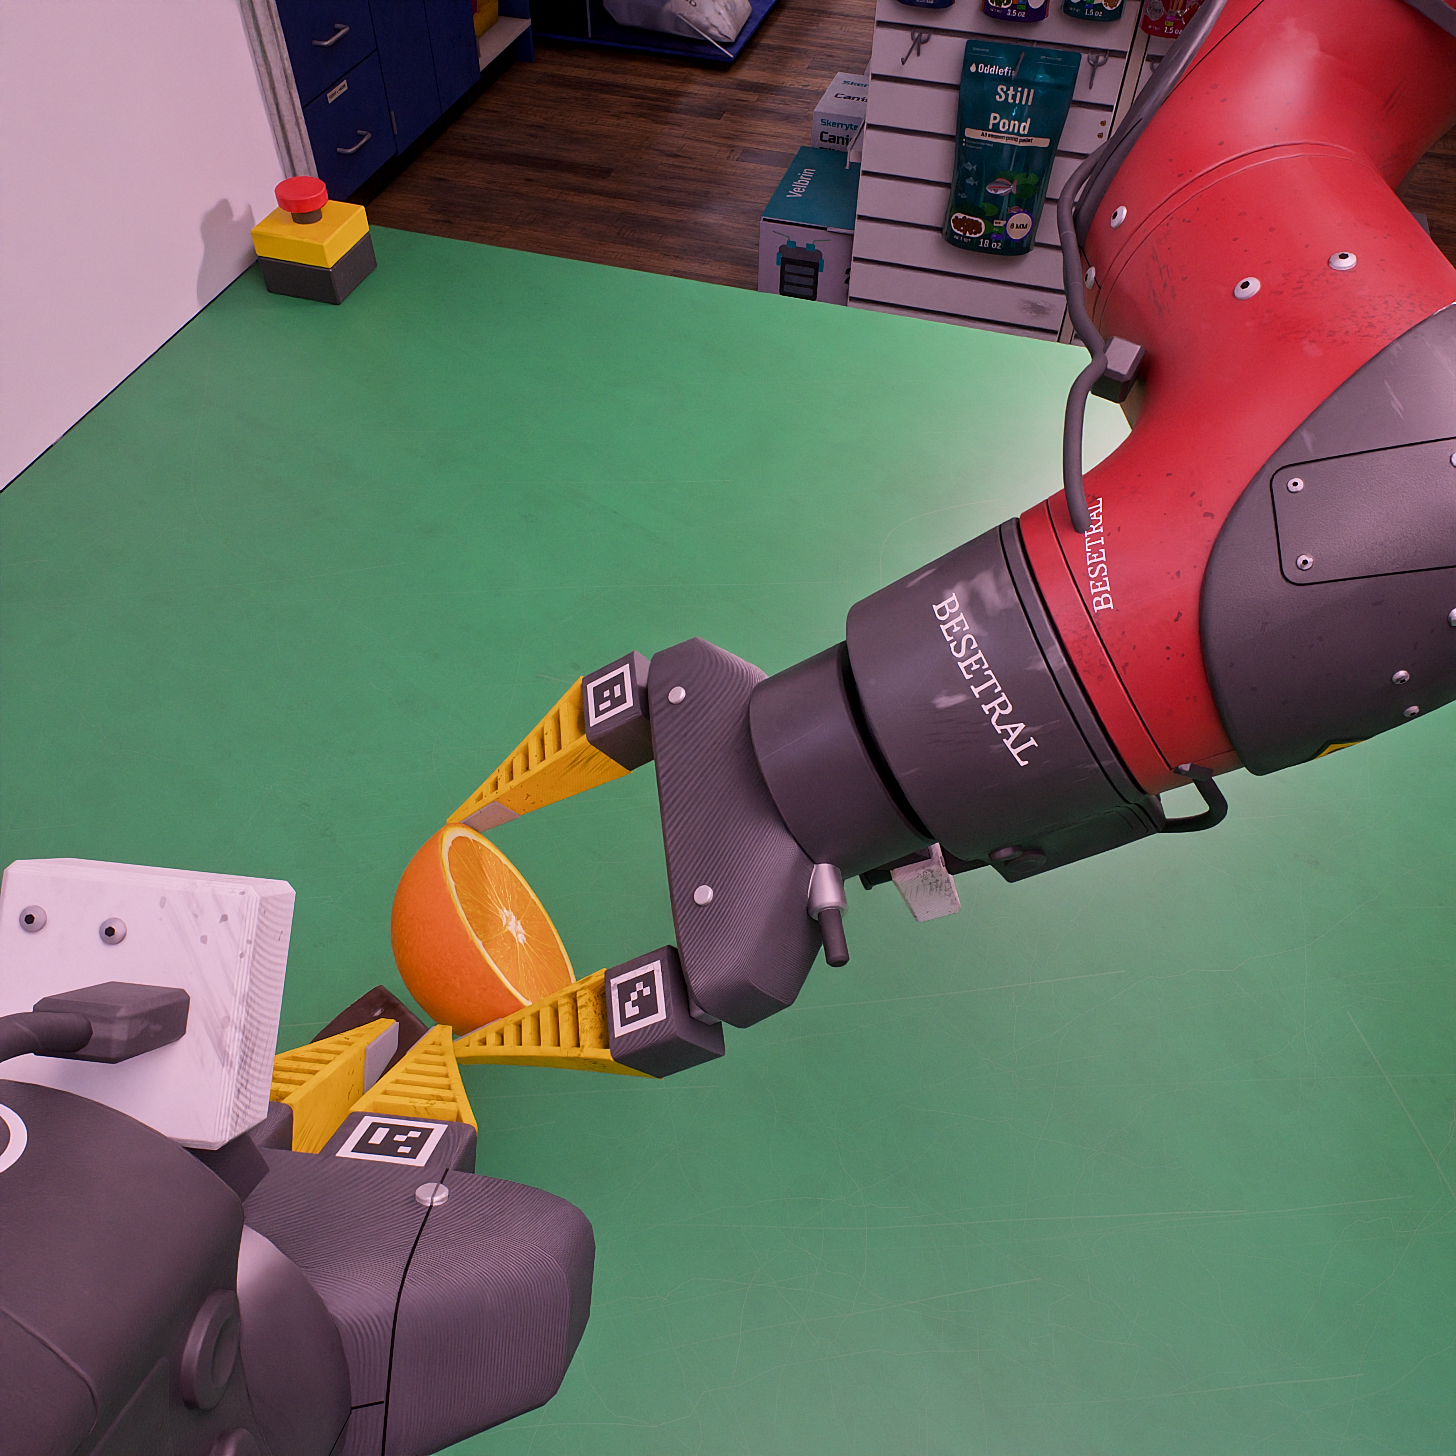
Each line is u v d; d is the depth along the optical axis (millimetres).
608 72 3544
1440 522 253
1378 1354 495
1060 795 303
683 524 827
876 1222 526
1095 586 283
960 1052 578
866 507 843
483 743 698
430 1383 193
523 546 810
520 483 853
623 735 396
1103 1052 580
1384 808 678
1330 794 684
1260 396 279
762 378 943
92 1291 117
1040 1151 548
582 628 760
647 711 393
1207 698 279
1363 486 257
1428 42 311
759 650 750
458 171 3121
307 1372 173
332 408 908
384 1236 199
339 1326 185
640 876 640
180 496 838
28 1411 103
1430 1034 589
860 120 2323
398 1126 248
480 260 1053
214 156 966
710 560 804
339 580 785
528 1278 202
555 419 903
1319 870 650
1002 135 1874
